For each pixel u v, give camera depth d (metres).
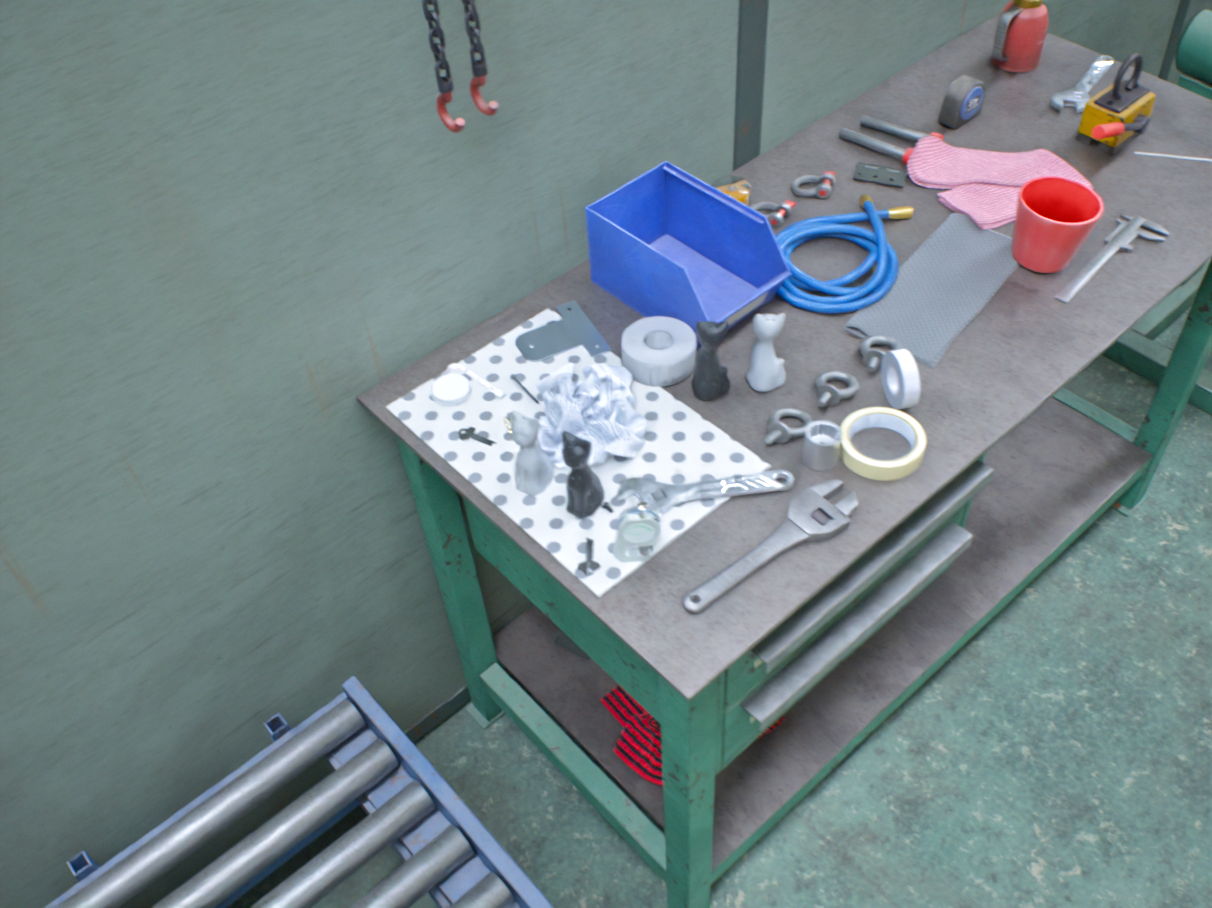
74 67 0.993
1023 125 1.763
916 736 2.007
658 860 1.714
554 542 1.267
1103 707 2.019
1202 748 1.952
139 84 1.043
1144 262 1.526
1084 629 2.130
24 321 1.096
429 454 1.376
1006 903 1.802
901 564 1.483
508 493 1.321
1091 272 1.512
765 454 1.339
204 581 1.459
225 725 1.653
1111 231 1.575
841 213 1.643
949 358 1.427
